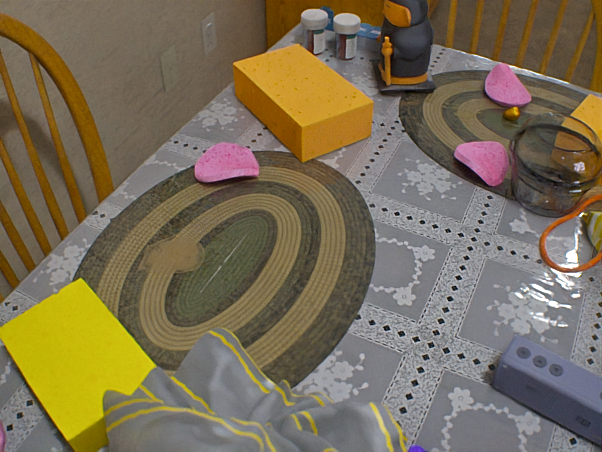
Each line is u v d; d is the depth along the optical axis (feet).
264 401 1.728
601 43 3.399
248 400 1.782
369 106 2.605
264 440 1.344
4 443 1.660
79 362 1.717
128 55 4.819
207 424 1.299
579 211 2.359
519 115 2.797
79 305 1.866
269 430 1.374
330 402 1.764
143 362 1.724
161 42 5.203
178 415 1.318
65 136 4.391
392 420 1.629
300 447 1.491
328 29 3.310
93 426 1.589
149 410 1.377
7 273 3.159
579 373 1.672
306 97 2.621
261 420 1.698
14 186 3.089
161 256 2.213
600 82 3.520
